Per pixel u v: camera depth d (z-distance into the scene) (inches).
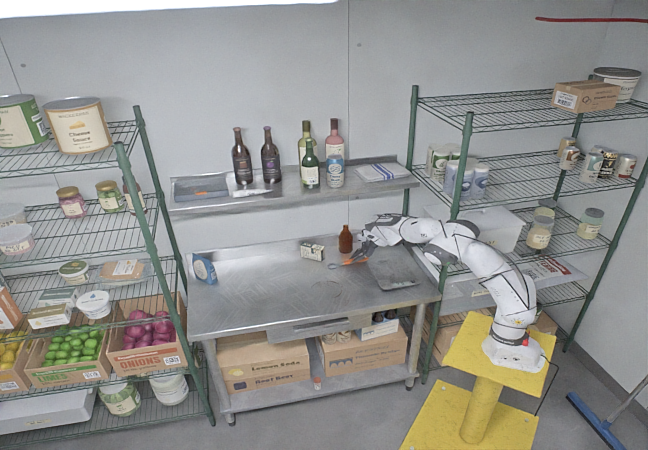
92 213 66.66
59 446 79.61
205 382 93.57
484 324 71.04
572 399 85.56
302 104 71.58
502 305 57.23
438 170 73.21
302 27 65.03
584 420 82.79
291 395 82.56
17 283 77.52
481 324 71.06
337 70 69.81
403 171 74.27
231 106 69.11
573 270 91.34
